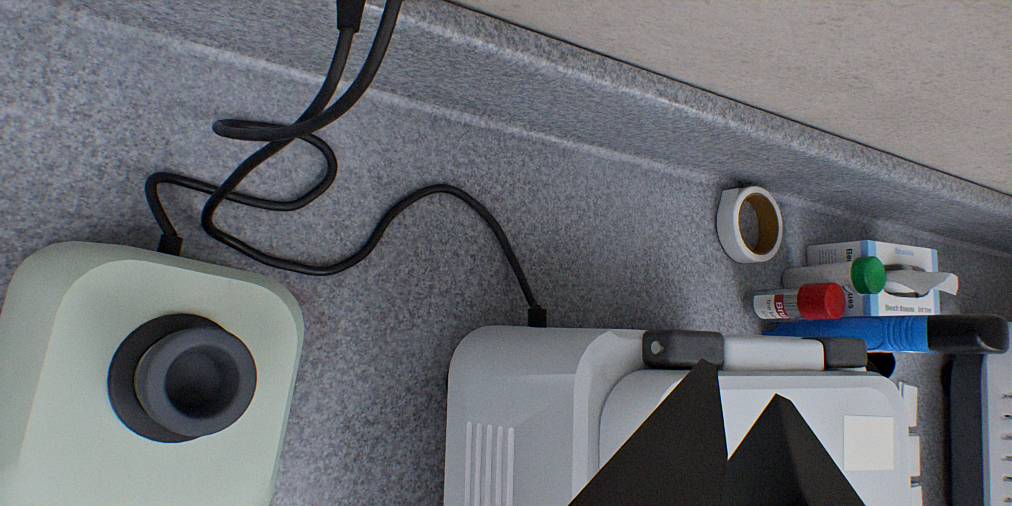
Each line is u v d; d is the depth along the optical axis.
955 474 0.846
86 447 0.323
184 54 0.452
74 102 0.418
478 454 0.466
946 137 0.640
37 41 0.411
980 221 0.840
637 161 0.649
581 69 0.491
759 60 0.505
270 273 0.469
